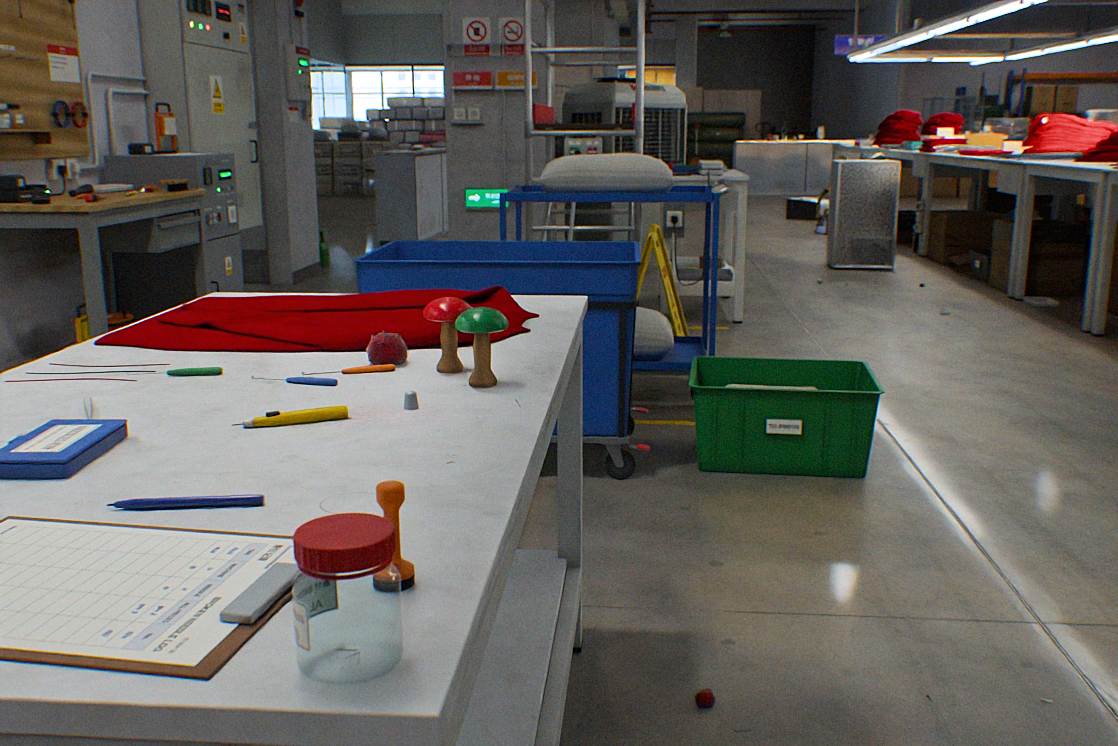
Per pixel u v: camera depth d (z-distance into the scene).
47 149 4.475
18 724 0.645
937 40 24.484
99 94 4.923
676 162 6.832
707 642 2.338
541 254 3.795
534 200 4.154
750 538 2.929
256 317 1.782
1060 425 4.026
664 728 2.004
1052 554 2.813
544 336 1.751
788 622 2.431
